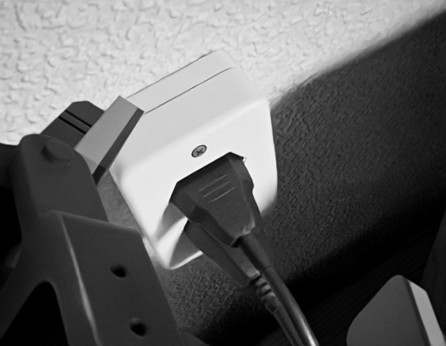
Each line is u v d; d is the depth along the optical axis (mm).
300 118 331
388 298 153
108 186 288
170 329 77
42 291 84
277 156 348
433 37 341
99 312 72
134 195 243
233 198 249
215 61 254
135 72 244
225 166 257
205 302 445
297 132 340
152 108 246
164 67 250
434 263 345
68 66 225
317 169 385
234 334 527
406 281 151
